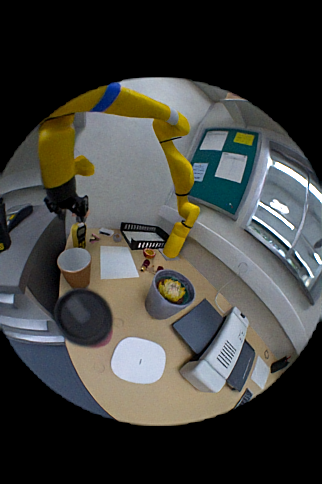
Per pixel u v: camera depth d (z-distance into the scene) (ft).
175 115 0.250
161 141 0.615
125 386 0.215
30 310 0.226
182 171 0.896
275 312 0.596
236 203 1.238
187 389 0.233
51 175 0.209
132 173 1.616
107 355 0.414
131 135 0.987
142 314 0.873
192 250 2.082
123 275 1.206
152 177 1.892
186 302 0.853
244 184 1.031
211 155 1.319
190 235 1.929
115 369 0.288
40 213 0.650
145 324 0.789
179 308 0.687
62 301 0.250
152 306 0.807
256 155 0.587
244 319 0.811
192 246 2.077
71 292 0.300
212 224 1.689
